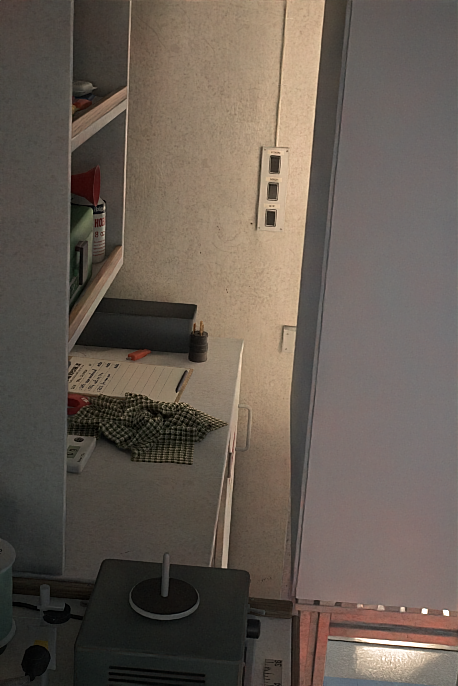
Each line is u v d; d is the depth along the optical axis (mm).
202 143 2699
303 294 2098
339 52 1473
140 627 1396
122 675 1359
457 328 1512
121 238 2039
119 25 1915
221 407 2361
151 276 2817
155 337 2655
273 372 2882
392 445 1574
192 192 2740
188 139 2698
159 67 2646
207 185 2732
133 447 2109
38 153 1470
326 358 1536
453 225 1466
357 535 1624
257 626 1479
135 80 2659
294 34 2602
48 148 1467
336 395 1553
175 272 2810
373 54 1400
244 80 2643
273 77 2637
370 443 1575
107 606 1437
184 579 1511
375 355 1531
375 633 1695
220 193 2736
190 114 2678
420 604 1657
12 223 1504
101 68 1941
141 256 2801
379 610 1671
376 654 3088
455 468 1581
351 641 3136
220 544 2461
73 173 2005
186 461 2089
